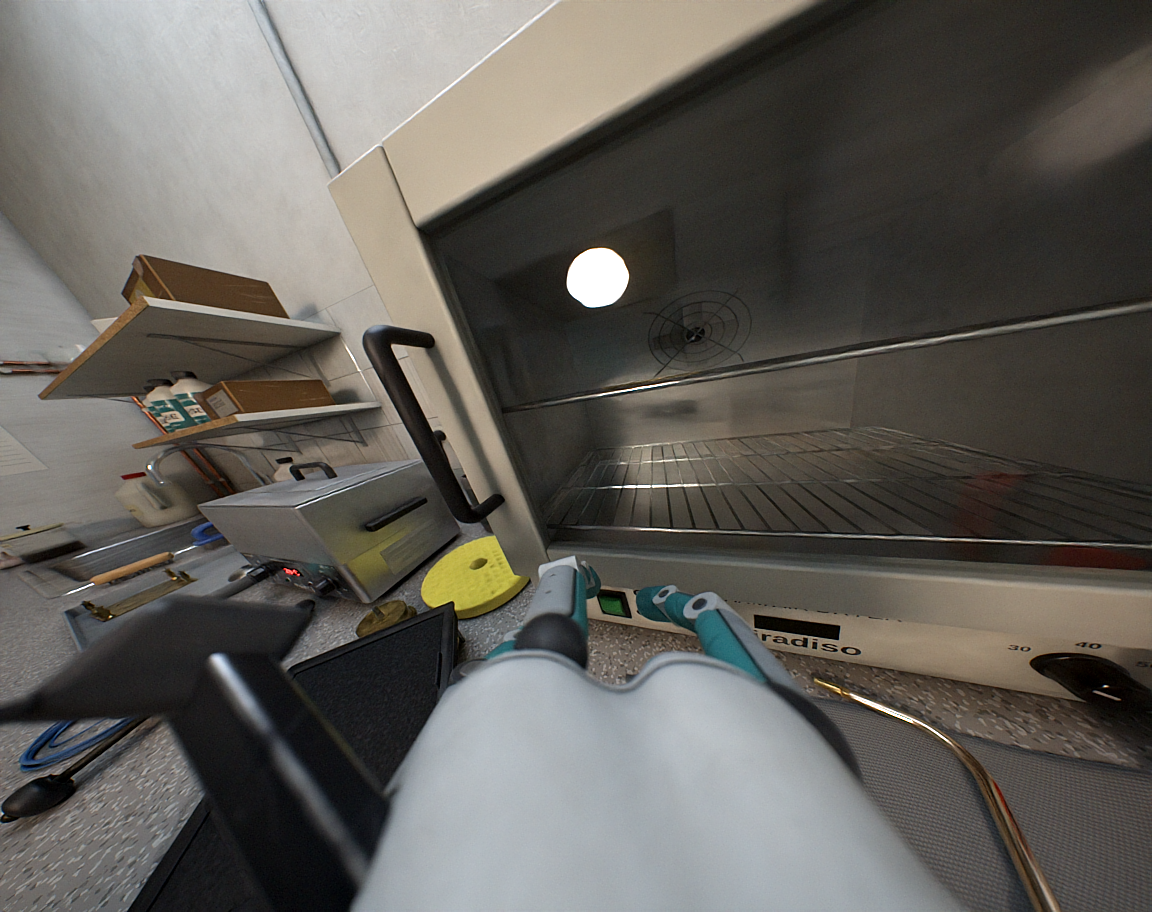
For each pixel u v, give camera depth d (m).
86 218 0.759
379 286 0.151
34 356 0.887
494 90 0.100
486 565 0.349
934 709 0.158
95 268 0.851
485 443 0.177
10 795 0.180
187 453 1.141
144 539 0.869
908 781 0.134
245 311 0.503
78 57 0.548
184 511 1.006
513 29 0.341
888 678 0.176
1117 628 0.113
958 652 0.158
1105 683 0.128
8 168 0.770
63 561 0.749
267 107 0.476
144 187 0.643
